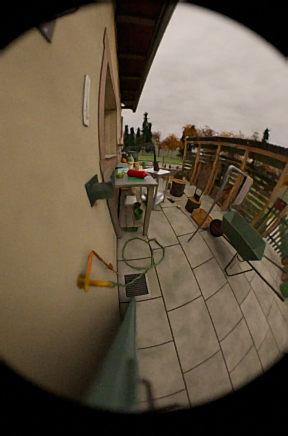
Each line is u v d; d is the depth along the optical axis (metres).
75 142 0.213
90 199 0.396
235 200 0.770
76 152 0.237
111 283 0.223
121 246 1.090
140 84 0.728
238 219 0.819
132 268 0.845
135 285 0.670
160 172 1.457
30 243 0.067
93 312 0.146
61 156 0.160
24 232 0.059
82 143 0.265
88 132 0.291
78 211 0.284
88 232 0.352
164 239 1.204
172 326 0.258
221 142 1.349
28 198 0.074
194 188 3.069
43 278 0.064
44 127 0.066
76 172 0.262
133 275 0.768
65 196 0.204
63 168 0.182
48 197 0.132
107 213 0.790
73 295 0.118
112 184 0.410
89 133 0.305
